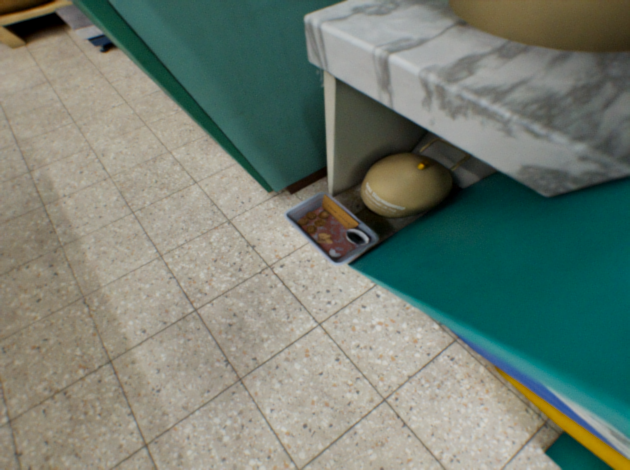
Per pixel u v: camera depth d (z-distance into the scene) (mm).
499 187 266
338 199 627
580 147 93
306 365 453
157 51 169
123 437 414
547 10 111
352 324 483
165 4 149
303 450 396
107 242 596
